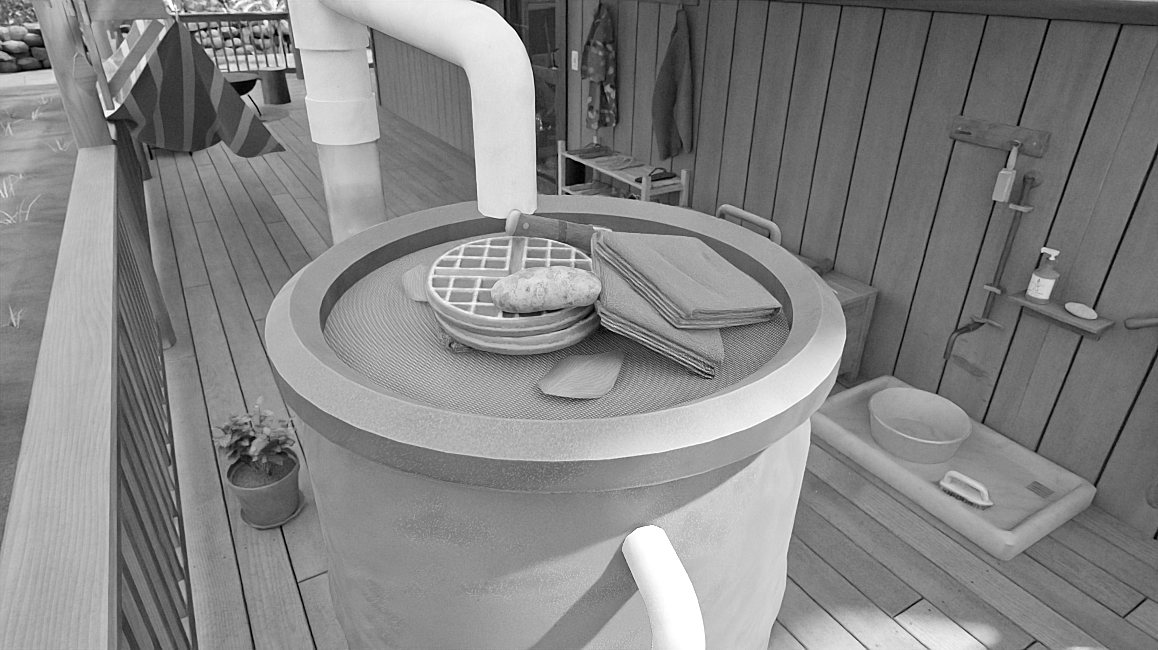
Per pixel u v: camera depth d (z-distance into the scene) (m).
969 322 2.578
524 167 0.730
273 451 2.124
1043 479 2.409
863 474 2.472
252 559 2.102
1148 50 1.932
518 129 0.707
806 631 1.889
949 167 2.506
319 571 2.063
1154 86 1.939
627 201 0.973
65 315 1.468
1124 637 1.879
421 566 0.588
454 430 0.505
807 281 0.737
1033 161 2.257
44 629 0.782
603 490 0.506
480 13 0.687
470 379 0.632
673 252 0.711
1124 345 2.153
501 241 0.753
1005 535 2.096
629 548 0.553
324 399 0.549
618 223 0.969
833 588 2.020
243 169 5.989
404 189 5.499
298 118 7.919
